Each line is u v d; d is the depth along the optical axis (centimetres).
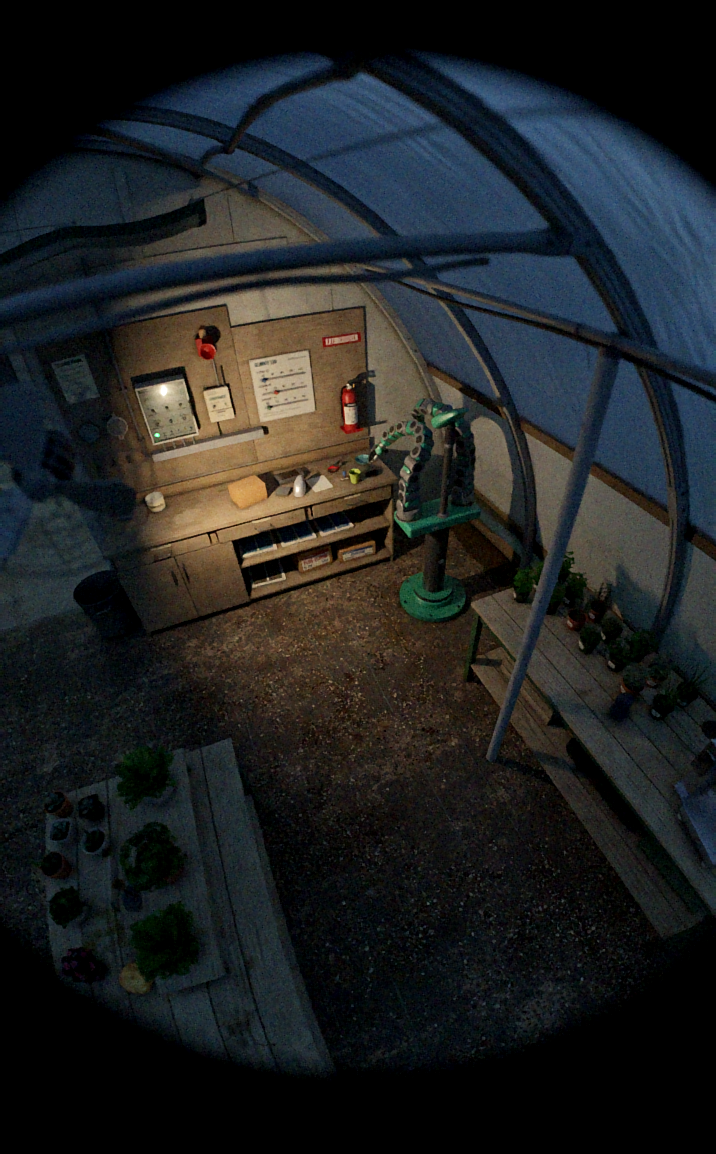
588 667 225.0
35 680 321.0
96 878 162.4
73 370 265.2
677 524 181.5
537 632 186.0
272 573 384.8
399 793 254.0
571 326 122.0
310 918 207.5
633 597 266.8
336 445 371.0
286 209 254.2
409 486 289.7
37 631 358.8
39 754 275.7
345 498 340.0
